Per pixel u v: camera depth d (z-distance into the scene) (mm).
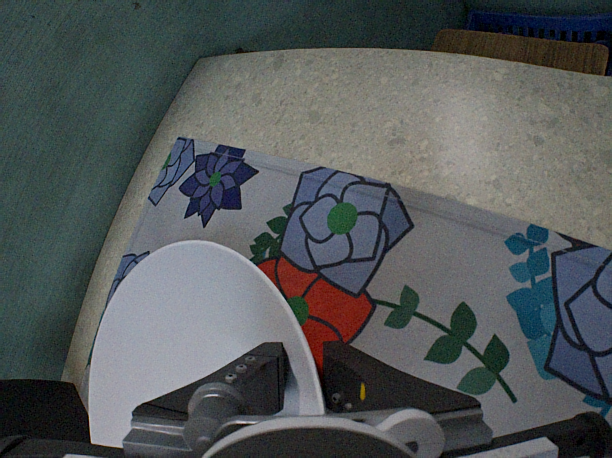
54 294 312
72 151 293
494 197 167
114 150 330
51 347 317
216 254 200
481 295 156
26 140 253
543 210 152
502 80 181
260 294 180
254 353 152
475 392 143
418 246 179
